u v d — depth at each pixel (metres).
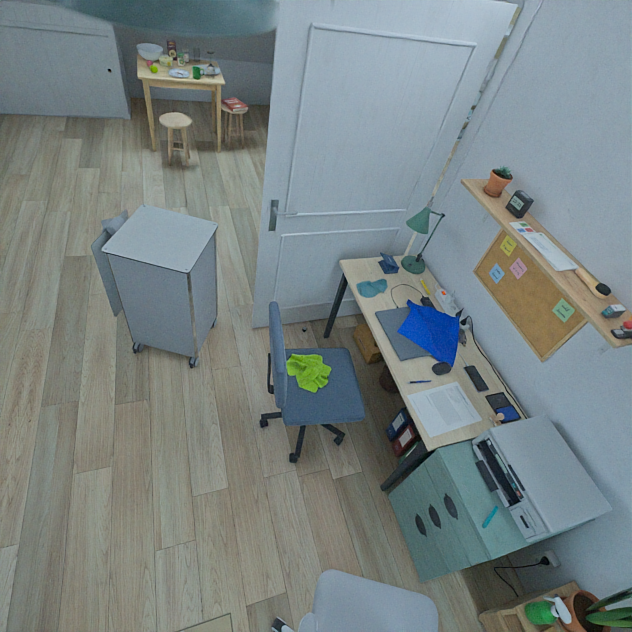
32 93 4.094
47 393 2.266
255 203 3.861
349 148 1.931
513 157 1.797
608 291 1.394
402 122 1.910
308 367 2.052
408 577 1.963
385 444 2.413
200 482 2.090
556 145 1.592
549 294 1.684
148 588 1.761
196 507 2.008
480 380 1.923
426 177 2.226
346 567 1.946
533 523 1.416
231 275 3.149
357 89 1.718
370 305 2.149
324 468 2.252
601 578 1.609
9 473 1.966
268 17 0.524
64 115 4.329
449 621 1.871
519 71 1.718
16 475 1.966
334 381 2.081
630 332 1.302
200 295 2.231
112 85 4.260
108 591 1.730
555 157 1.601
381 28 1.559
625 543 1.500
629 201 1.358
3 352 2.386
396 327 2.044
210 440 2.247
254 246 3.432
